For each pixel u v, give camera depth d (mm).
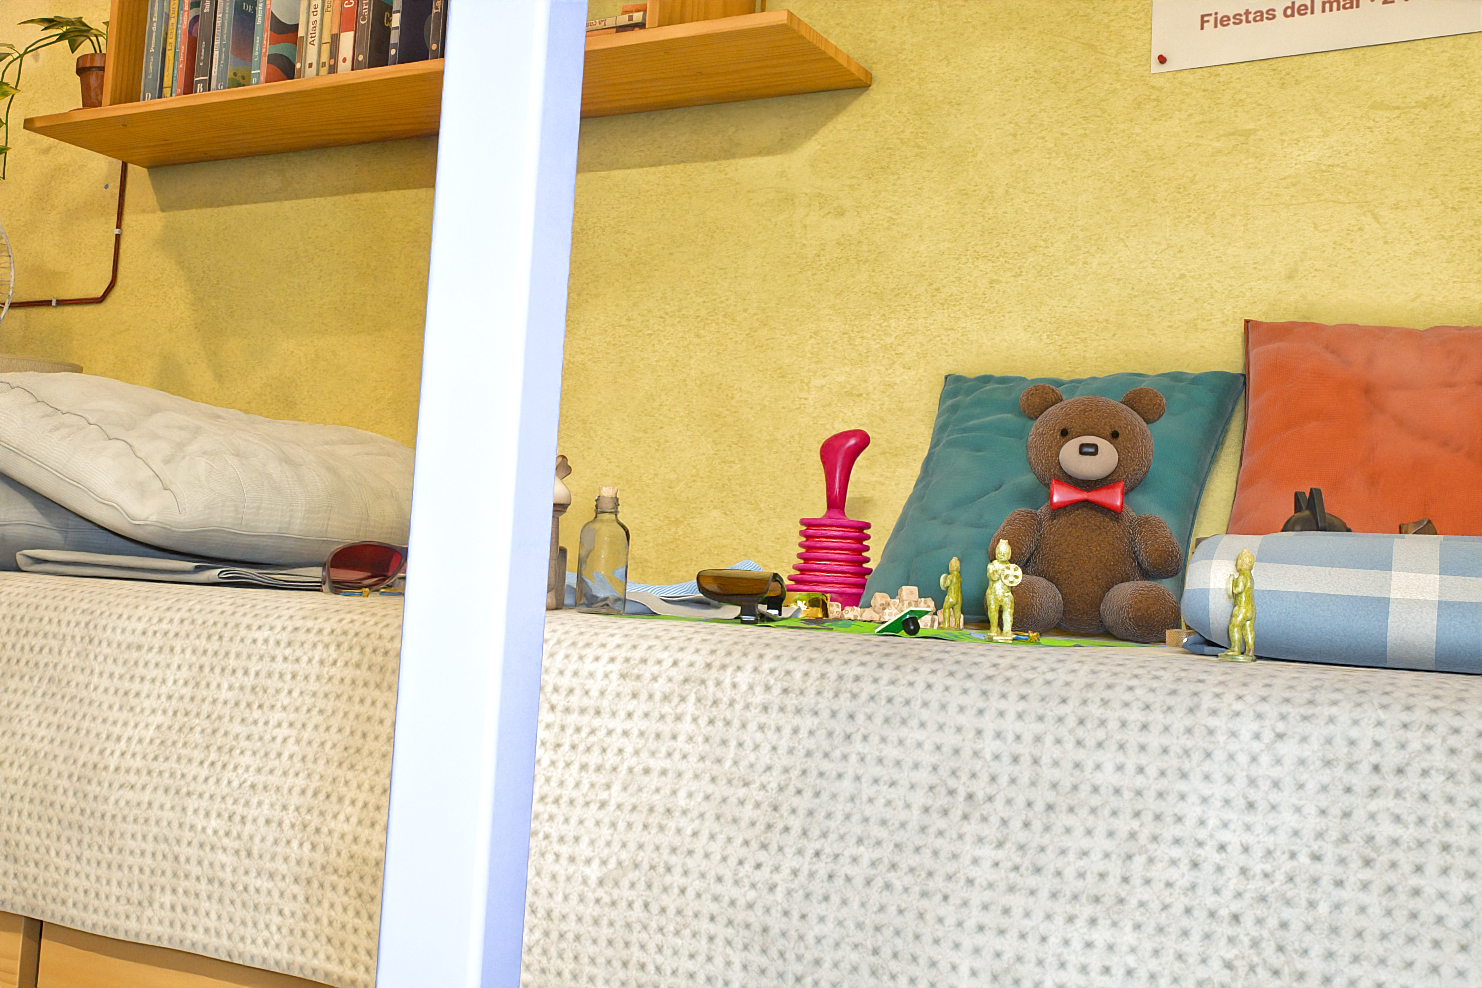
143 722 1219
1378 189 1735
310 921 1092
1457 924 763
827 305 2052
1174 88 1855
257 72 2291
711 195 2153
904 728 933
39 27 2888
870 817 921
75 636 1293
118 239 2726
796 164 2093
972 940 864
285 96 2246
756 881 934
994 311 1940
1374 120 1743
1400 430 1560
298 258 2520
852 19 2071
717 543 2101
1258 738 839
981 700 916
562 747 1036
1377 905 782
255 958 1114
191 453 1541
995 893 868
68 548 1649
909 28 2030
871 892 900
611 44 1959
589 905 983
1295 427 1598
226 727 1179
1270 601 1020
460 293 282
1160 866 836
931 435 1966
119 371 2702
